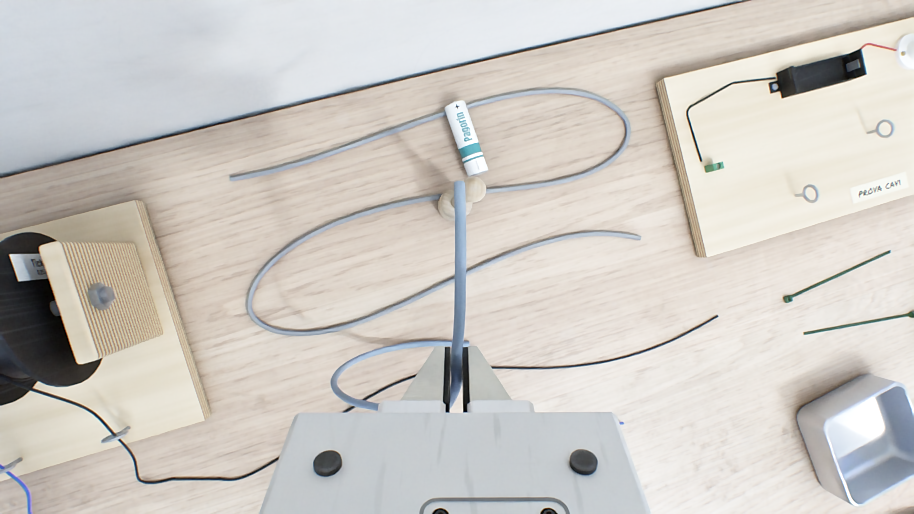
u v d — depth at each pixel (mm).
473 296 357
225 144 332
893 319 403
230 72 267
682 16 371
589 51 362
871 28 376
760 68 365
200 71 256
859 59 360
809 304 393
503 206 358
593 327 370
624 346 374
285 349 342
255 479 342
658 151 372
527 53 356
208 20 210
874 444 402
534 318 364
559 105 361
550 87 359
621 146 368
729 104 363
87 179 322
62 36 193
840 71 372
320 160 340
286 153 337
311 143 339
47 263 241
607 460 114
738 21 376
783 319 390
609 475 110
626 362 374
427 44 305
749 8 377
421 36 290
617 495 106
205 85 274
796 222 373
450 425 122
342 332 347
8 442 308
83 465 328
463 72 351
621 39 365
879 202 382
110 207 311
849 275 397
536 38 348
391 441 118
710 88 360
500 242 359
